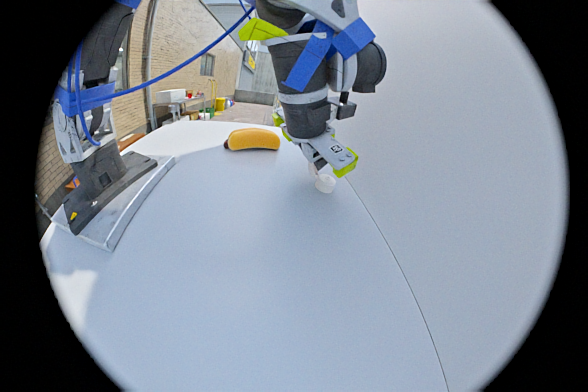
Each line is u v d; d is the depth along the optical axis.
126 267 0.066
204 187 0.189
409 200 0.166
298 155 0.359
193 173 0.205
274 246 0.152
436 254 0.115
